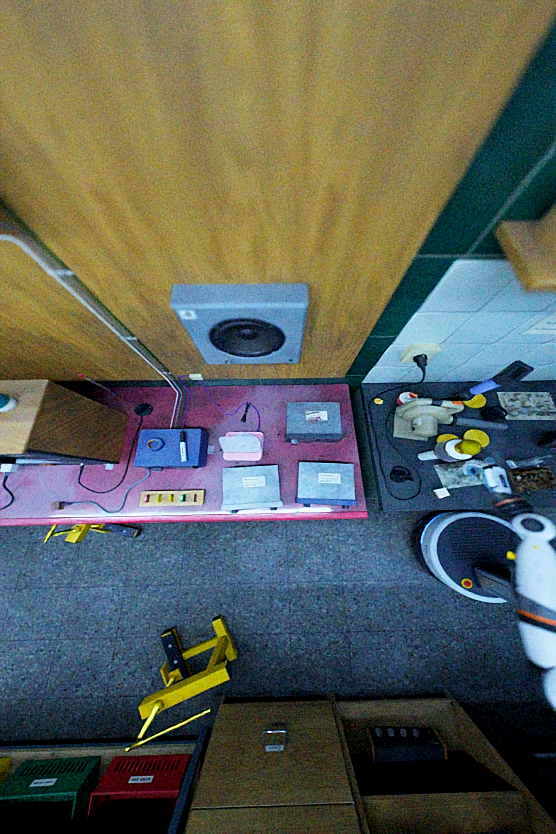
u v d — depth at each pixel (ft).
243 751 3.328
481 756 3.513
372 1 0.695
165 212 1.220
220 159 1.026
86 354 2.497
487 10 0.712
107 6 0.695
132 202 1.174
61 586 4.886
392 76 0.824
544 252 1.231
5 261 1.465
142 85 0.833
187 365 2.763
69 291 1.696
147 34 0.739
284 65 0.799
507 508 1.923
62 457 2.284
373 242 1.392
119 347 2.384
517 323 2.206
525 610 1.572
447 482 2.925
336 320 2.050
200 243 1.379
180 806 3.127
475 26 0.737
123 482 2.974
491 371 3.163
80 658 4.481
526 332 2.325
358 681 4.382
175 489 2.947
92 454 2.627
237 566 5.027
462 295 1.861
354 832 2.535
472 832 2.785
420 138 0.974
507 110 0.943
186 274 1.578
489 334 2.363
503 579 3.722
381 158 1.032
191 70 0.805
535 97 0.912
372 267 1.553
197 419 3.279
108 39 0.746
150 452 2.801
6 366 2.708
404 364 2.931
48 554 5.091
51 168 1.044
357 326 2.134
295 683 4.368
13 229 1.270
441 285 1.762
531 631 1.507
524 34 0.751
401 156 1.027
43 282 1.618
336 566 5.036
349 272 1.586
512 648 4.563
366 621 4.702
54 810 3.583
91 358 2.576
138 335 2.201
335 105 0.885
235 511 2.756
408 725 3.992
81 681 4.365
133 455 3.096
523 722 4.197
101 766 3.763
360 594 4.861
